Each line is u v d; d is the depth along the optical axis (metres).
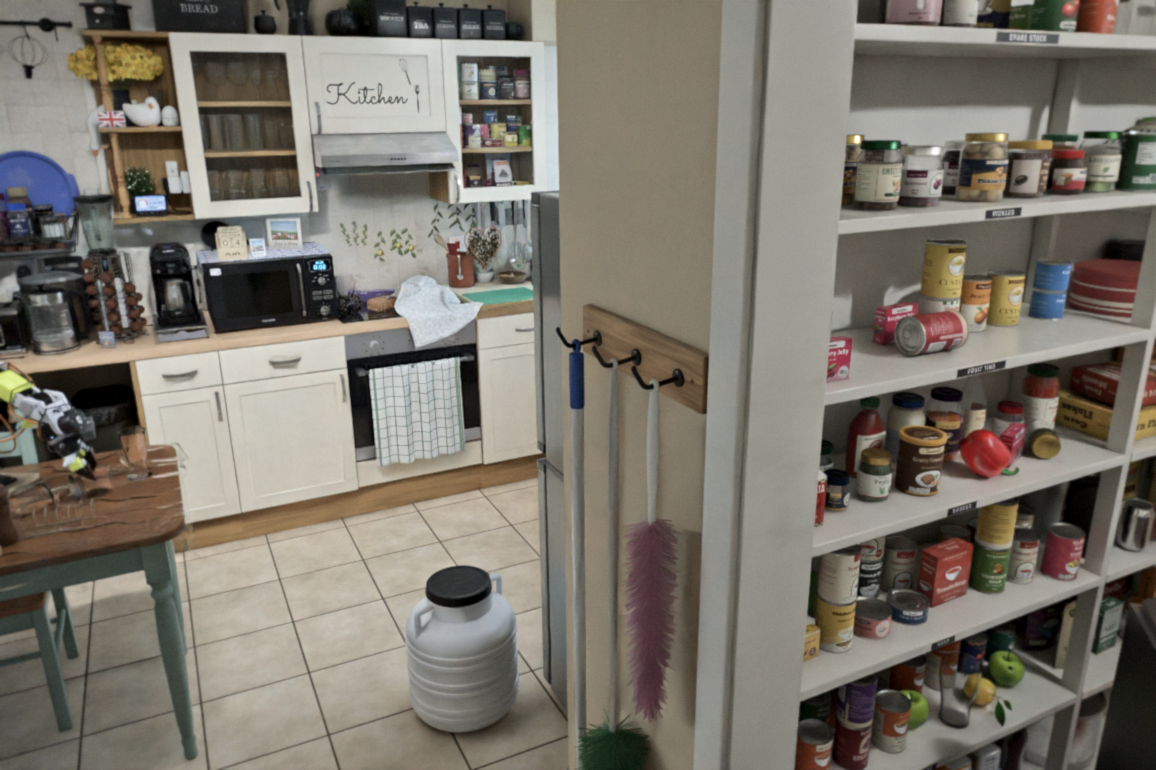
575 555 1.538
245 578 3.421
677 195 1.198
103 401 3.668
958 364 1.540
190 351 3.377
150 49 3.554
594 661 1.707
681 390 1.229
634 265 1.334
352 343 3.679
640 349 1.319
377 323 3.686
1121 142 1.826
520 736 2.548
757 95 1.000
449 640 2.450
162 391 3.371
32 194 3.500
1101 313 1.885
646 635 1.302
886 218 1.348
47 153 3.500
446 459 4.033
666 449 1.328
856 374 1.489
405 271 4.305
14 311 3.149
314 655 2.935
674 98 1.170
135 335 3.463
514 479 4.266
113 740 2.548
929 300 1.690
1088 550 1.958
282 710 2.668
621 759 1.526
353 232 4.137
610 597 1.436
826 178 1.070
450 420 3.907
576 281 1.528
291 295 3.587
